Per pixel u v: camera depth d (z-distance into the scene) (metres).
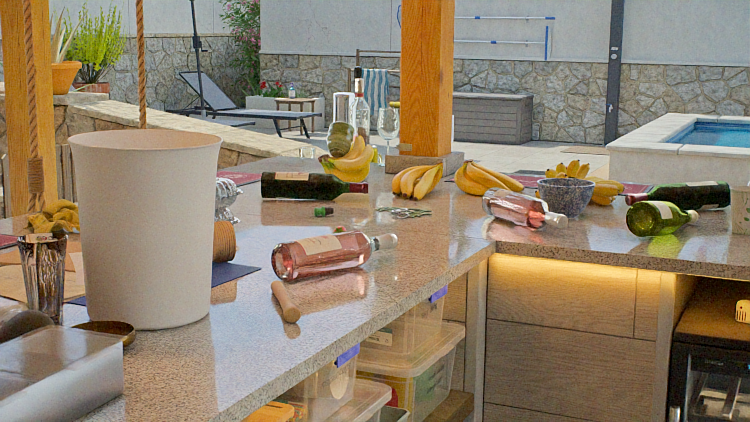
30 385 1.134
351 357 1.755
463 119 12.088
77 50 12.433
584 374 2.271
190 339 1.538
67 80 6.584
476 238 2.292
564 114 12.128
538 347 2.308
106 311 1.575
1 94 6.619
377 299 1.774
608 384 2.251
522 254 2.256
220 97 12.559
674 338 2.167
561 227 2.302
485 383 2.380
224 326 1.606
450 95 3.296
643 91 11.693
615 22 11.540
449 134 3.319
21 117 3.954
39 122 3.981
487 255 2.226
